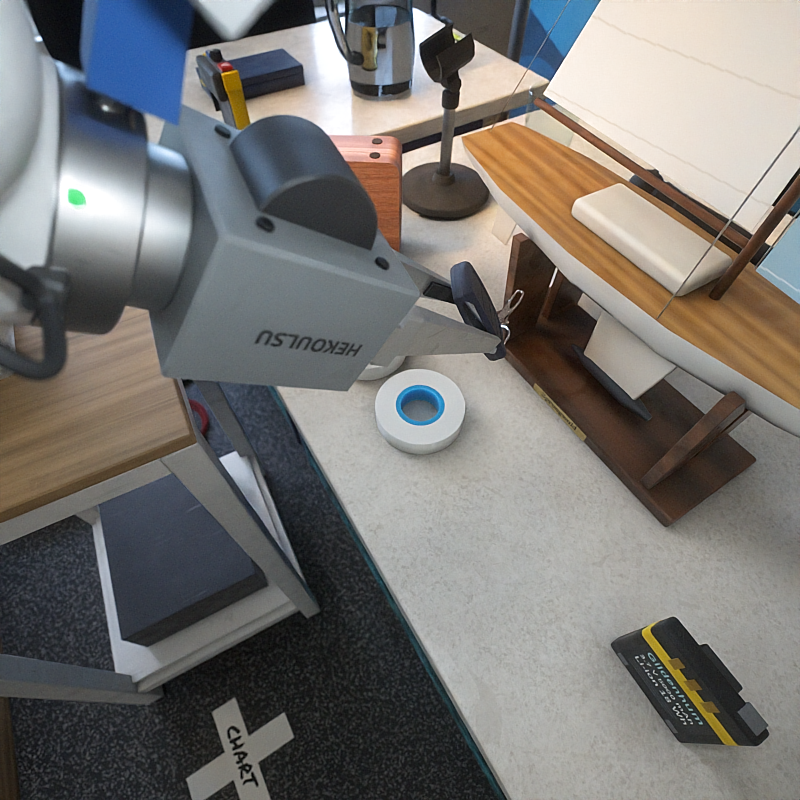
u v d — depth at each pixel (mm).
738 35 253
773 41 242
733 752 301
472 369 477
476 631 341
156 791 874
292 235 155
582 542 378
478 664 329
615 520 388
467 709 314
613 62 316
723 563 368
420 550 374
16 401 407
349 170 166
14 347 440
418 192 627
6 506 353
